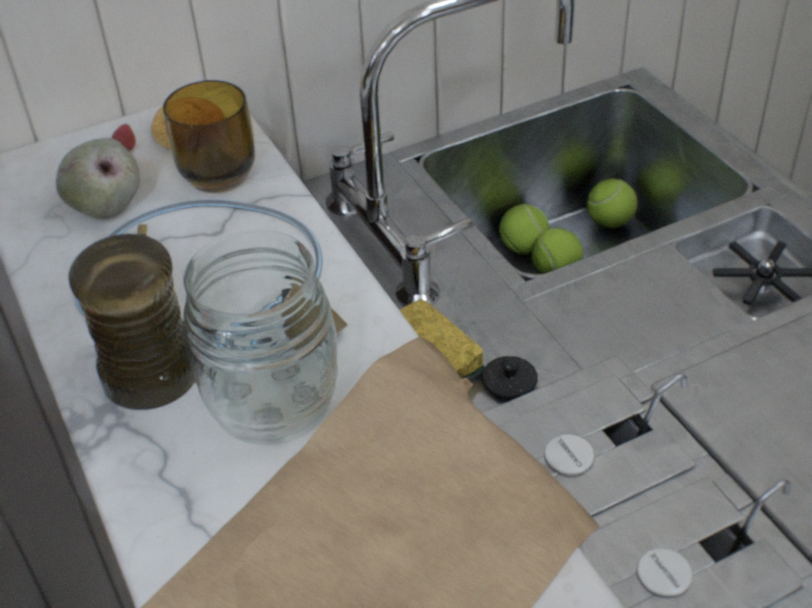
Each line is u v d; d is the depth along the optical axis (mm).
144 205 1047
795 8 1562
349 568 744
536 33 1364
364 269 969
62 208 1048
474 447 813
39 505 1458
